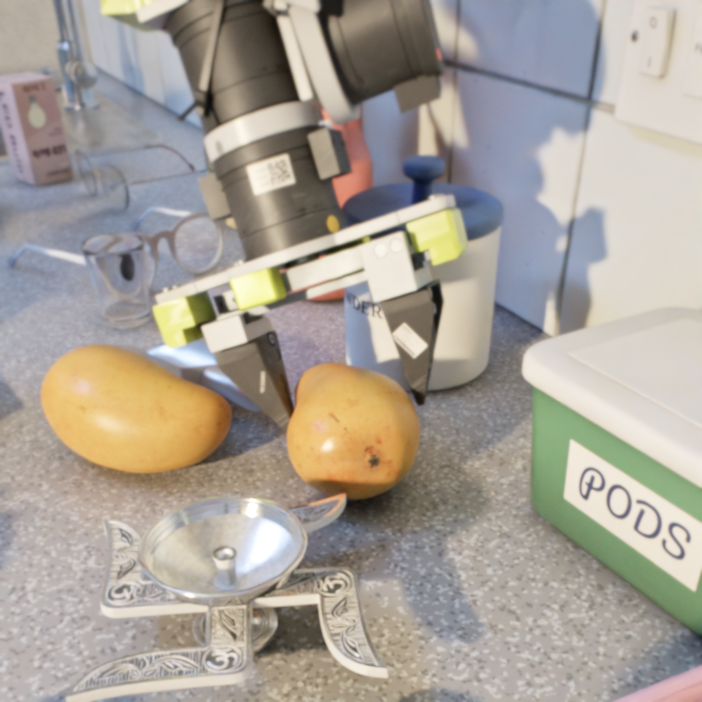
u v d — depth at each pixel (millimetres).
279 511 373
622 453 372
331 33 372
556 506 432
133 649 380
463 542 437
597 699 354
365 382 440
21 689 362
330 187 418
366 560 427
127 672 333
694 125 449
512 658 373
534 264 616
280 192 404
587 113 527
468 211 517
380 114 734
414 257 420
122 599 367
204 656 339
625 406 363
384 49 374
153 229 823
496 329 638
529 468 490
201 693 359
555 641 381
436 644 380
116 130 1128
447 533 443
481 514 456
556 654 375
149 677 331
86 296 695
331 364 484
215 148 405
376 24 368
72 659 375
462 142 645
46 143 924
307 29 366
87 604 403
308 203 408
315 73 377
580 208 557
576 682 362
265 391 475
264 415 541
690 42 435
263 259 417
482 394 560
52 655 377
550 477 426
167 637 386
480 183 642
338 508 417
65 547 438
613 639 382
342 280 435
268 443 515
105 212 866
